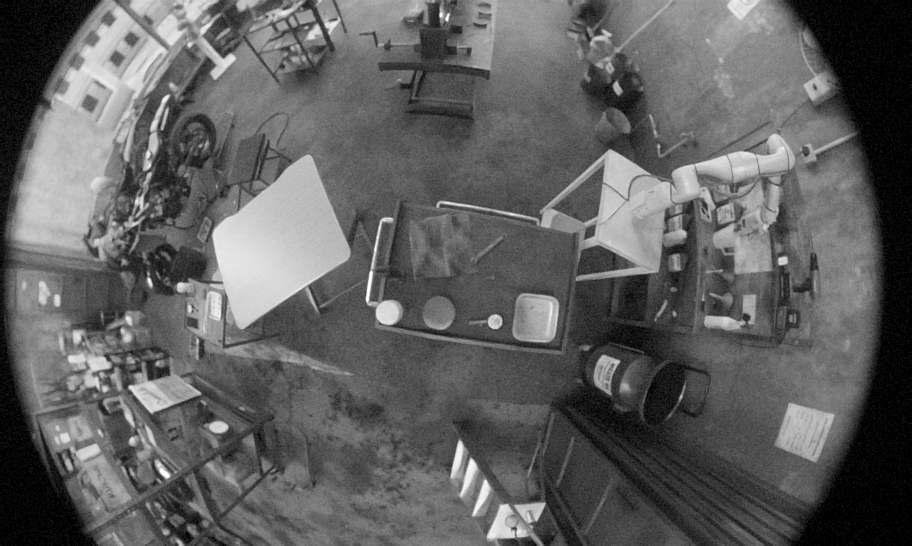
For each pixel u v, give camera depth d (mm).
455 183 1767
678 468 635
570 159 1778
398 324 840
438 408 1668
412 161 1782
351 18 1942
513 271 848
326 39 1682
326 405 1671
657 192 638
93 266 1072
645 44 1187
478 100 1817
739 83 423
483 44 1113
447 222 841
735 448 446
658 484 581
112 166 1104
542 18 1923
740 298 684
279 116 1839
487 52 1108
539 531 1382
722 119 684
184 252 1567
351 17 1944
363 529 1578
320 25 1472
